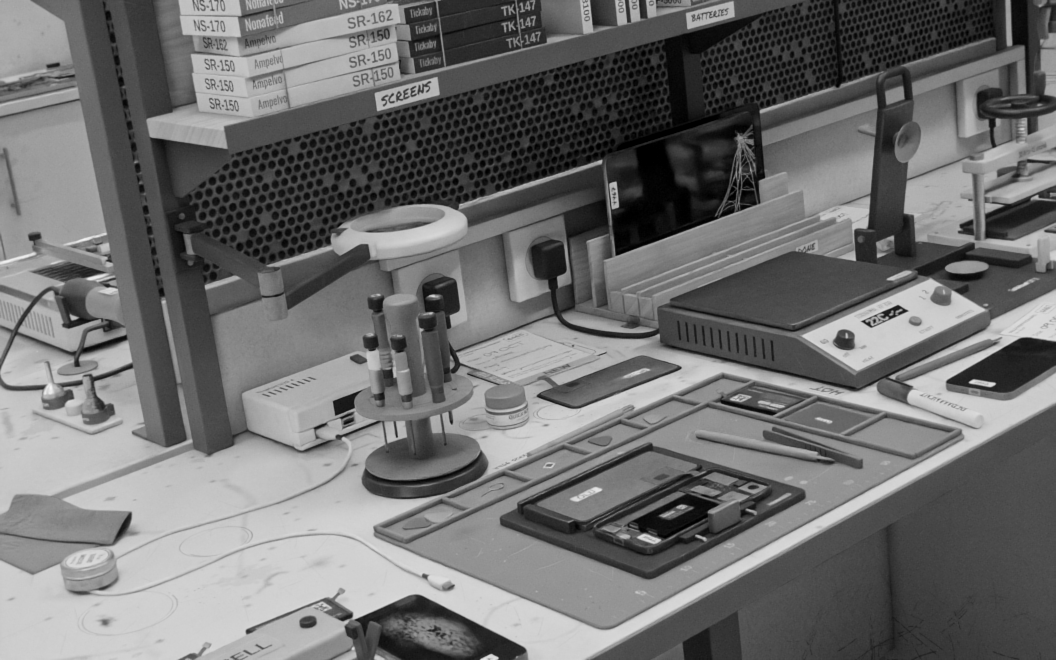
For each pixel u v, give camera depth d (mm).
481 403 1814
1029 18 2572
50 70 4862
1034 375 1682
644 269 2052
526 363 1910
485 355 1952
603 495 1506
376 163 1922
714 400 1723
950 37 2561
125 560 1541
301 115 1604
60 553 1569
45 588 1505
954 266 2004
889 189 2032
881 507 1481
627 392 1793
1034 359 1723
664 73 2190
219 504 1637
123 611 1443
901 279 1870
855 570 2475
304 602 1418
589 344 1954
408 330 1596
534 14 1808
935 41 2539
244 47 1591
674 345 1897
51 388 1938
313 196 1875
